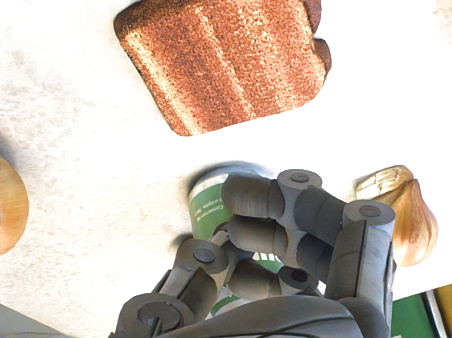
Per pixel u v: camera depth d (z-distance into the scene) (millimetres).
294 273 240
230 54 376
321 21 388
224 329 139
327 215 205
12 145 419
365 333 158
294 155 504
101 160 454
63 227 517
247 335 139
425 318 1942
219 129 434
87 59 371
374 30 405
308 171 222
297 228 219
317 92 424
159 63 369
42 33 348
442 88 473
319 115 467
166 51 362
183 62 373
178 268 221
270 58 386
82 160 449
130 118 423
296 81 410
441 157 559
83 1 336
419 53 434
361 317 159
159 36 351
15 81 373
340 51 414
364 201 207
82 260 569
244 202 214
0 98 381
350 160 529
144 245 572
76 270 582
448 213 659
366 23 398
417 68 447
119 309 676
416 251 555
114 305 665
